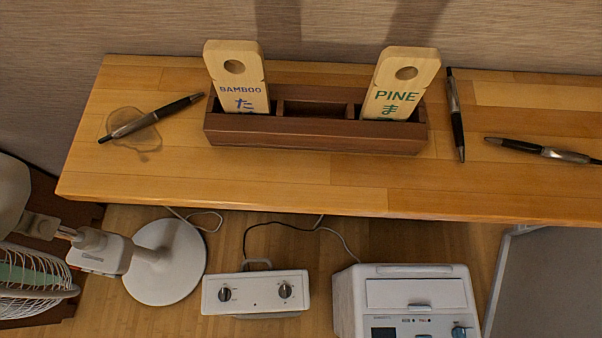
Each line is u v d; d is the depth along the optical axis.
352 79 0.418
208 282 0.777
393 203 0.353
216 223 1.211
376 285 0.679
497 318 1.037
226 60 0.277
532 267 0.977
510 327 0.957
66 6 0.366
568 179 0.363
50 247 0.952
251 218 1.218
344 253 1.167
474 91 0.411
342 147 0.364
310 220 1.215
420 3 0.338
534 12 0.339
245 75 0.294
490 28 0.363
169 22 0.382
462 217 0.353
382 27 0.371
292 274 0.785
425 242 1.181
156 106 0.402
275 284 0.774
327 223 1.210
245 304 0.757
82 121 0.394
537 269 0.952
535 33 0.365
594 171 0.367
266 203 0.353
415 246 1.176
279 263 1.153
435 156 0.375
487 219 0.356
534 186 0.360
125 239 0.779
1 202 0.446
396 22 0.363
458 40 0.383
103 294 1.112
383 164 0.371
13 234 0.823
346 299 0.781
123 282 1.107
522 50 0.391
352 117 0.350
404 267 0.658
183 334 1.064
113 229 1.202
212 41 0.269
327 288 1.120
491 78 0.419
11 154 0.822
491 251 1.168
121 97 0.408
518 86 0.414
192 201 0.355
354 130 0.344
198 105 0.403
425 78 0.285
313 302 1.103
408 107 0.329
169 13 0.369
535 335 0.848
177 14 0.370
